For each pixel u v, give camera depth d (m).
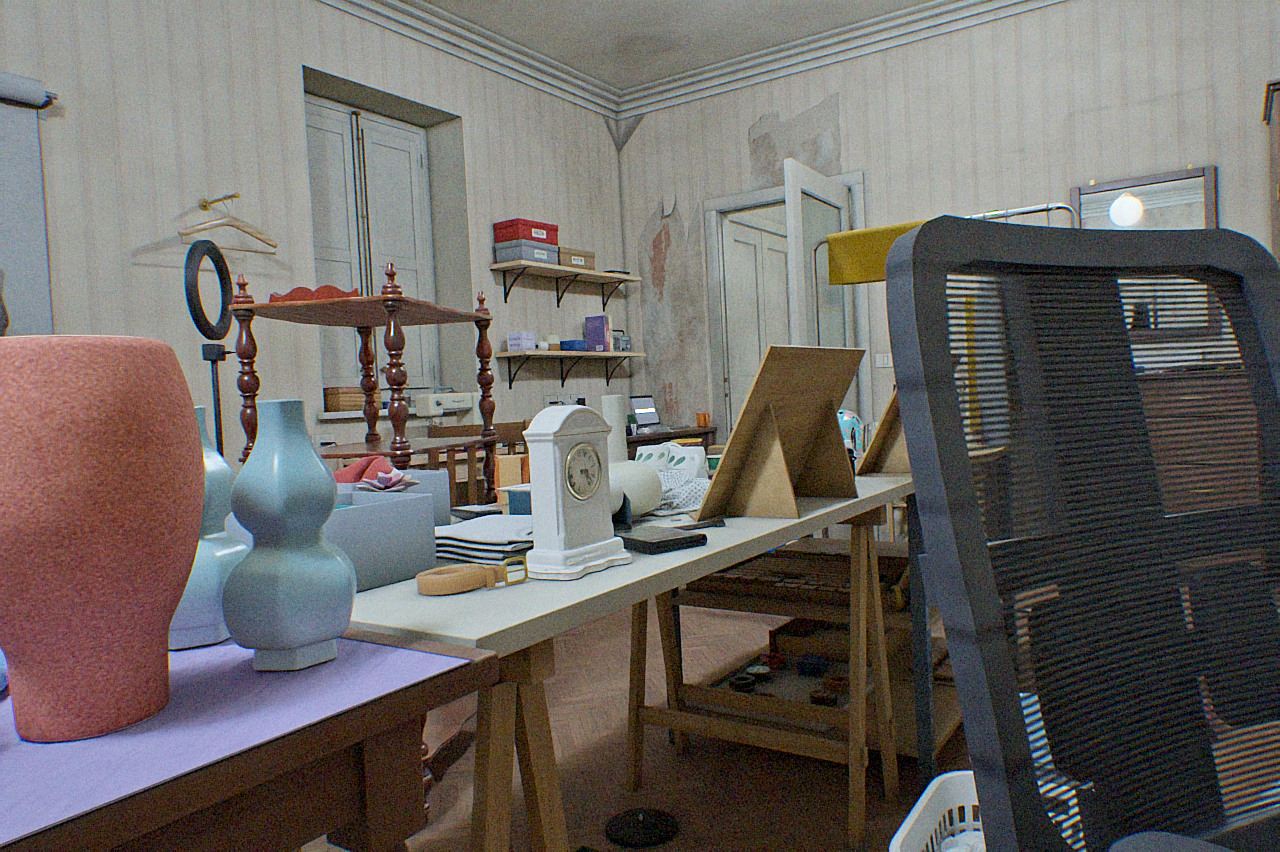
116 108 3.354
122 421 0.603
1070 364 0.783
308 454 0.766
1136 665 0.740
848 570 2.583
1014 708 0.640
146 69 3.450
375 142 4.691
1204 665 0.773
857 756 1.862
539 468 1.094
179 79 3.557
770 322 6.561
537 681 0.960
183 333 3.541
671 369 5.958
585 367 5.729
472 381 4.922
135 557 0.611
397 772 0.749
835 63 5.216
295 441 0.764
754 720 2.297
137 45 3.425
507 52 5.038
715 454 2.612
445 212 4.968
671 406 5.973
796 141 5.376
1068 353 0.784
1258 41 4.102
